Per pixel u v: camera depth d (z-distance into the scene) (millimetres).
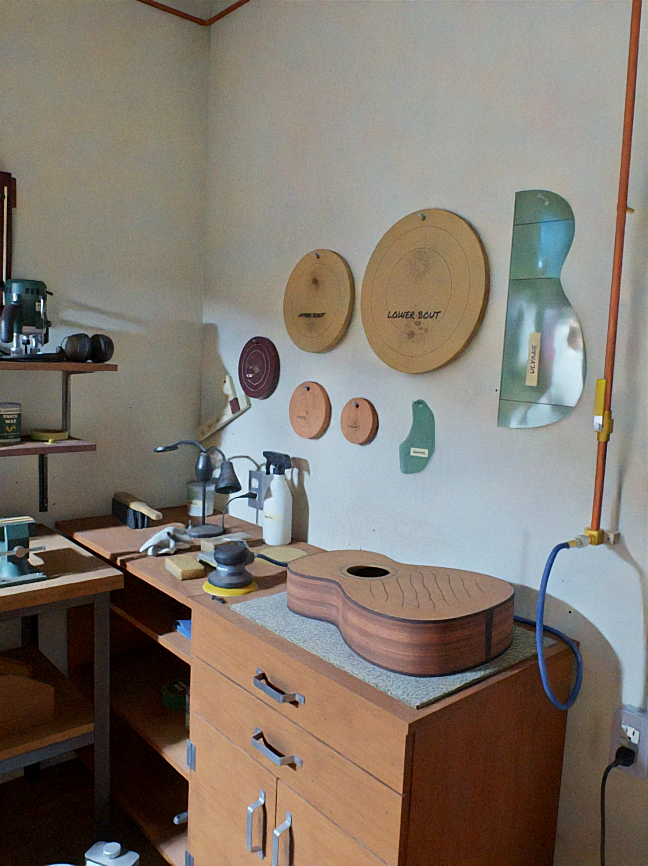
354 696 1108
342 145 1814
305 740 1229
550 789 1365
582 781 1367
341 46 1802
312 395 1916
